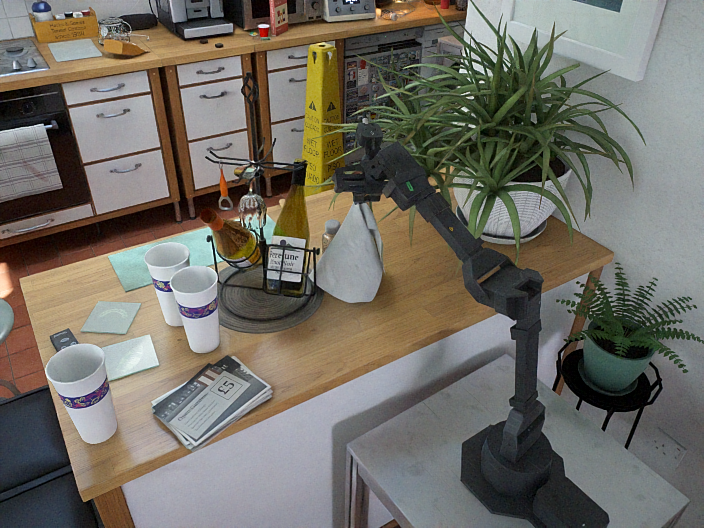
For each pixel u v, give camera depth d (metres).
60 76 2.562
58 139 2.702
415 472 1.186
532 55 1.439
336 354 1.218
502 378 1.395
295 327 1.282
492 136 1.426
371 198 1.207
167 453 1.021
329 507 1.464
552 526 1.075
